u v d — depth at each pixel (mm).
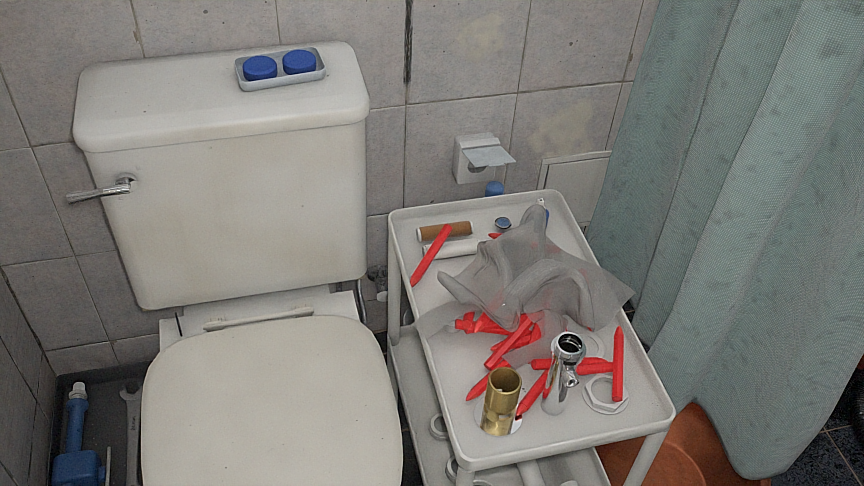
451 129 1427
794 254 1022
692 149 1108
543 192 1283
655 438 1021
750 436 1158
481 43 1310
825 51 794
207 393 1164
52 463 1490
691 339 1112
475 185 1543
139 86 1107
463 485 978
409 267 1183
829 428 1669
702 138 1081
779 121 860
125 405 1626
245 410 1146
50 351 1587
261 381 1182
